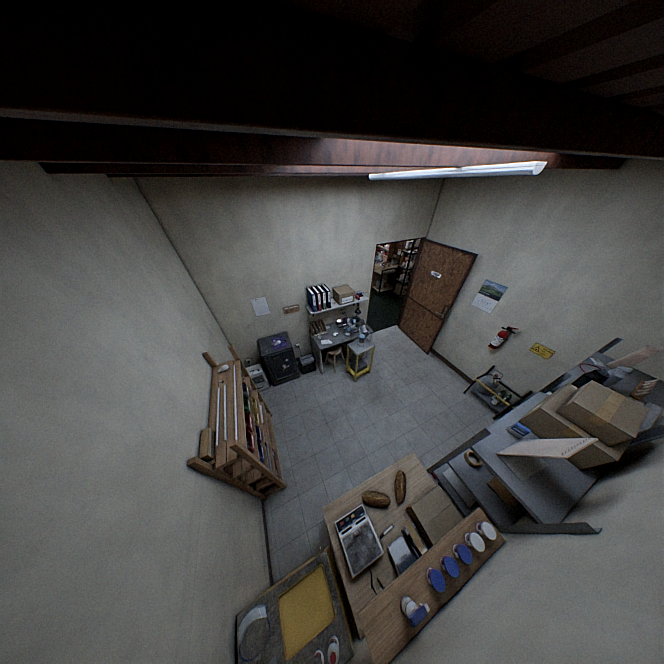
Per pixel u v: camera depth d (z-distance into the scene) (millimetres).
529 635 538
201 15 158
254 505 1826
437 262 3079
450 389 3214
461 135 311
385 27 201
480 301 2731
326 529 1937
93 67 153
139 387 905
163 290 1421
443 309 3199
